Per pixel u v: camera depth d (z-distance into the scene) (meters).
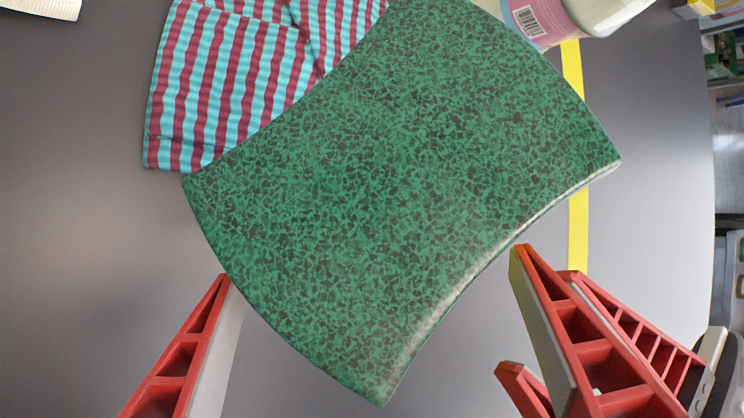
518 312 0.394
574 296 0.090
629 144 0.486
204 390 0.082
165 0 0.242
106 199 0.233
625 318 0.137
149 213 0.246
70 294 0.223
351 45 0.287
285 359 0.290
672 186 0.553
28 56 0.203
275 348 0.286
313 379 0.300
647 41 0.522
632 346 0.131
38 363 0.211
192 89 0.238
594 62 0.449
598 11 0.220
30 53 0.203
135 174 0.241
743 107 3.206
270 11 0.262
